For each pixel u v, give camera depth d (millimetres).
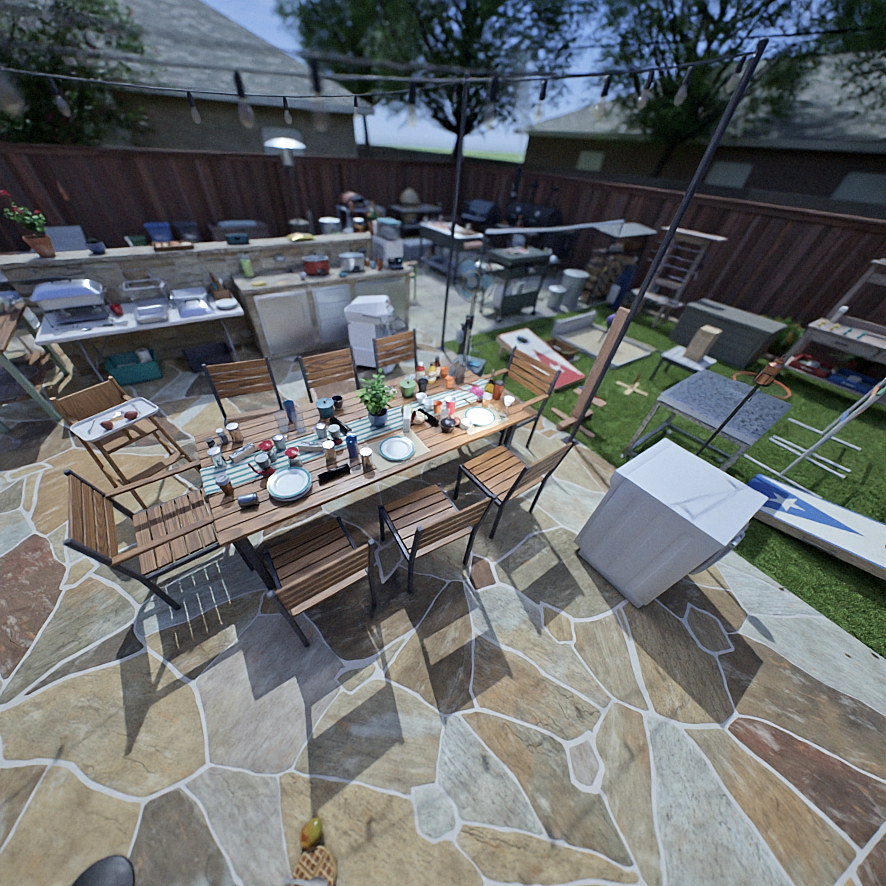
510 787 1644
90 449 2522
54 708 1764
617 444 3620
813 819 1622
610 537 2295
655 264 2380
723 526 1793
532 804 1606
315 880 1382
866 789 1712
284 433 2347
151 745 1682
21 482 2813
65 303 3262
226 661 1961
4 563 2308
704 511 1862
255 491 1958
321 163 8226
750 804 1648
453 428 2418
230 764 1647
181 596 2214
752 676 2059
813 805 1660
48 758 1628
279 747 1702
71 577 2264
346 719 1798
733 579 2530
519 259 5244
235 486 1977
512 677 1984
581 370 4751
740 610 2358
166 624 2087
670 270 6691
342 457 2203
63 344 3742
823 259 5054
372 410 2289
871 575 2602
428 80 1260
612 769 1713
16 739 1670
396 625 2158
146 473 2552
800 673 2086
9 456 3014
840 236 4853
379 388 2254
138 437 2473
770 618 2328
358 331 4091
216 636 2054
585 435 3690
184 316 3608
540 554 2593
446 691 1915
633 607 2331
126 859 1412
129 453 3127
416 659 2024
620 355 5112
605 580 2466
